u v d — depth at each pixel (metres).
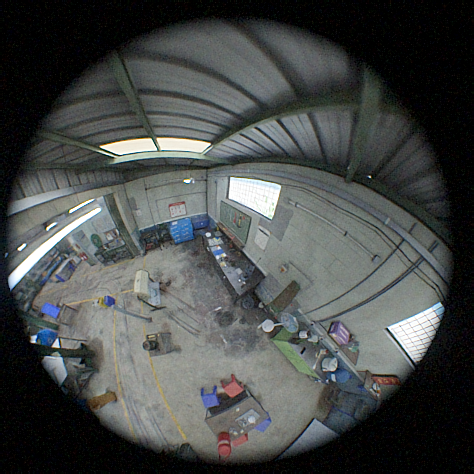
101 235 1.581
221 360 0.920
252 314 1.841
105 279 1.452
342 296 0.486
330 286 0.665
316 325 0.755
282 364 0.713
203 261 3.201
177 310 1.738
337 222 0.550
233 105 0.212
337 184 0.429
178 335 1.232
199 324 1.573
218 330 1.514
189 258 3.229
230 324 1.660
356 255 0.390
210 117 0.343
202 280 2.604
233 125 0.451
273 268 1.595
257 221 1.680
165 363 0.589
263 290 2.002
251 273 1.885
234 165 1.686
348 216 0.427
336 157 0.289
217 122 0.435
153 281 2.037
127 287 1.700
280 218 1.233
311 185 0.686
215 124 0.453
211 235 2.992
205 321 1.660
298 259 1.104
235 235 2.528
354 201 0.322
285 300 0.918
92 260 1.416
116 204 1.453
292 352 0.701
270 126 0.361
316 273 0.859
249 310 1.973
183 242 3.900
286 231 1.201
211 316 1.786
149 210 2.673
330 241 0.661
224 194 2.437
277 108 0.160
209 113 0.293
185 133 0.561
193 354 0.948
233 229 2.508
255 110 0.231
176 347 0.983
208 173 2.914
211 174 2.806
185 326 1.458
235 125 0.448
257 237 1.794
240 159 1.569
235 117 0.338
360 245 0.340
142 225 2.767
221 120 0.386
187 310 1.804
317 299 0.824
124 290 1.576
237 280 1.814
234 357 0.991
